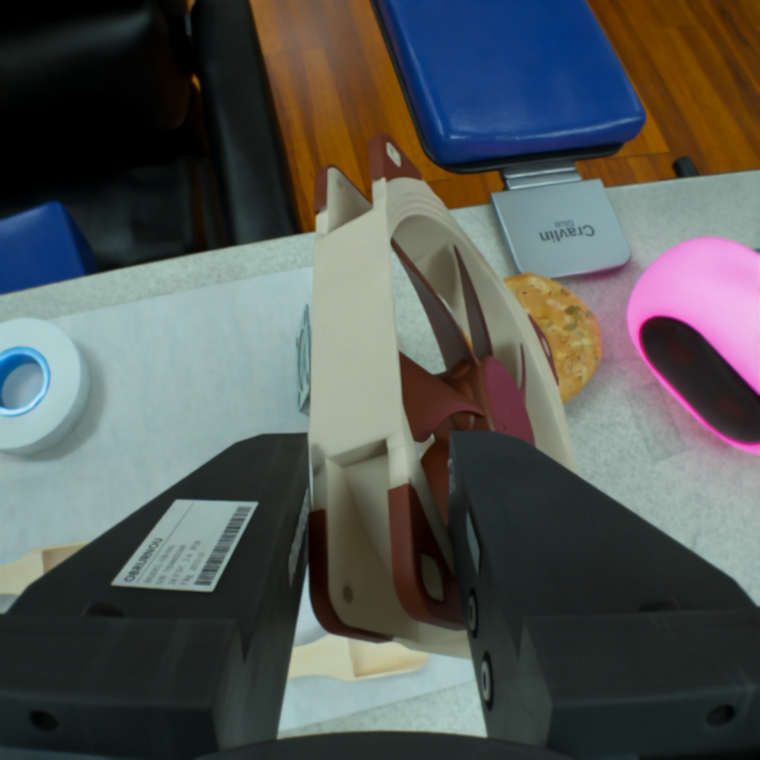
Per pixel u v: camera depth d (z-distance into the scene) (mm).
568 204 436
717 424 372
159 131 669
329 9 1480
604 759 54
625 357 413
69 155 732
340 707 330
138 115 638
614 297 427
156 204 684
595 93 432
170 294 400
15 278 553
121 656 58
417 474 126
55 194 674
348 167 1324
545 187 439
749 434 353
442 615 114
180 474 364
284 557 98
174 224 683
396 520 118
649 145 1419
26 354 360
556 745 54
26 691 53
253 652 72
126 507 355
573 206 436
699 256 347
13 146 627
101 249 658
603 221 434
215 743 54
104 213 671
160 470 363
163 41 599
